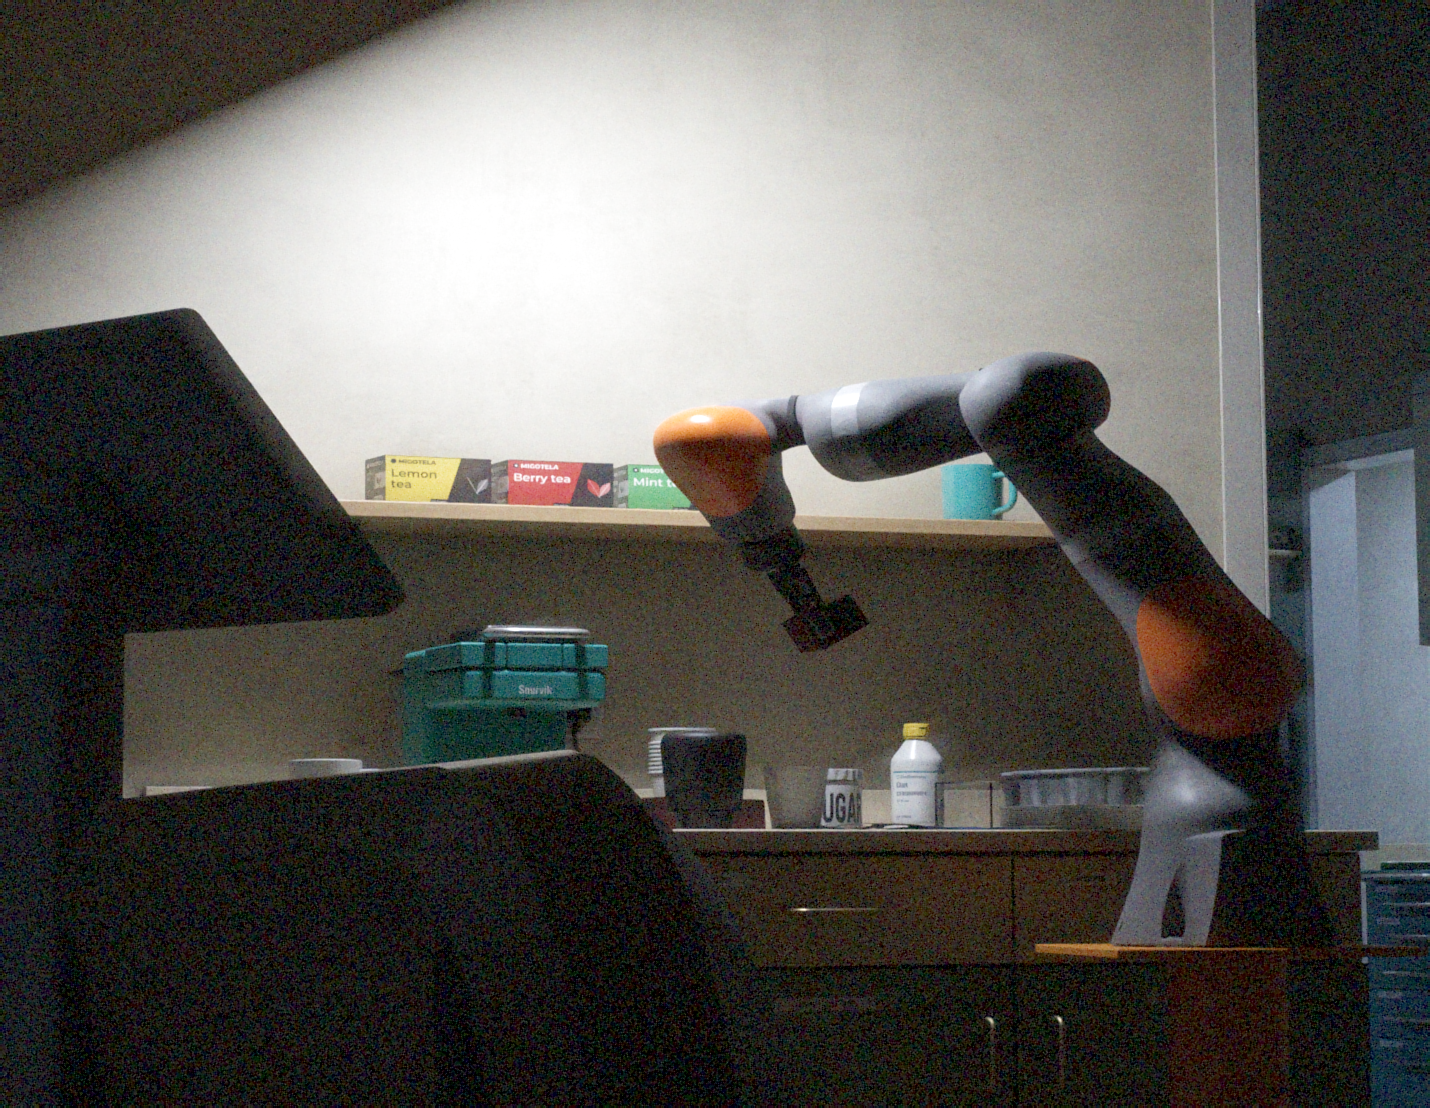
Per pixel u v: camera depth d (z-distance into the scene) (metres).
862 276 5.058
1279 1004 4.168
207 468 1.842
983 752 5.041
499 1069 0.695
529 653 4.424
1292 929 4.088
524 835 0.703
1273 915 4.086
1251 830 4.094
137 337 1.795
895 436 4.314
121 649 1.883
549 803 0.713
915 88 5.117
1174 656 4.143
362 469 4.782
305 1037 0.829
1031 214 5.158
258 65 4.794
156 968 0.970
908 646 5.020
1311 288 9.873
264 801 0.869
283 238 4.780
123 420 1.849
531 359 4.879
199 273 4.736
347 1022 0.791
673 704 4.894
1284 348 9.984
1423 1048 8.294
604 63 4.962
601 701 4.451
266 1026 0.863
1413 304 9.429
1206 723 4.159
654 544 4.910
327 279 4.794
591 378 4.905
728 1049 0.691
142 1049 1.005
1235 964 4.149
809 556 4.985
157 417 1.833
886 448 4.322
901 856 4.414
